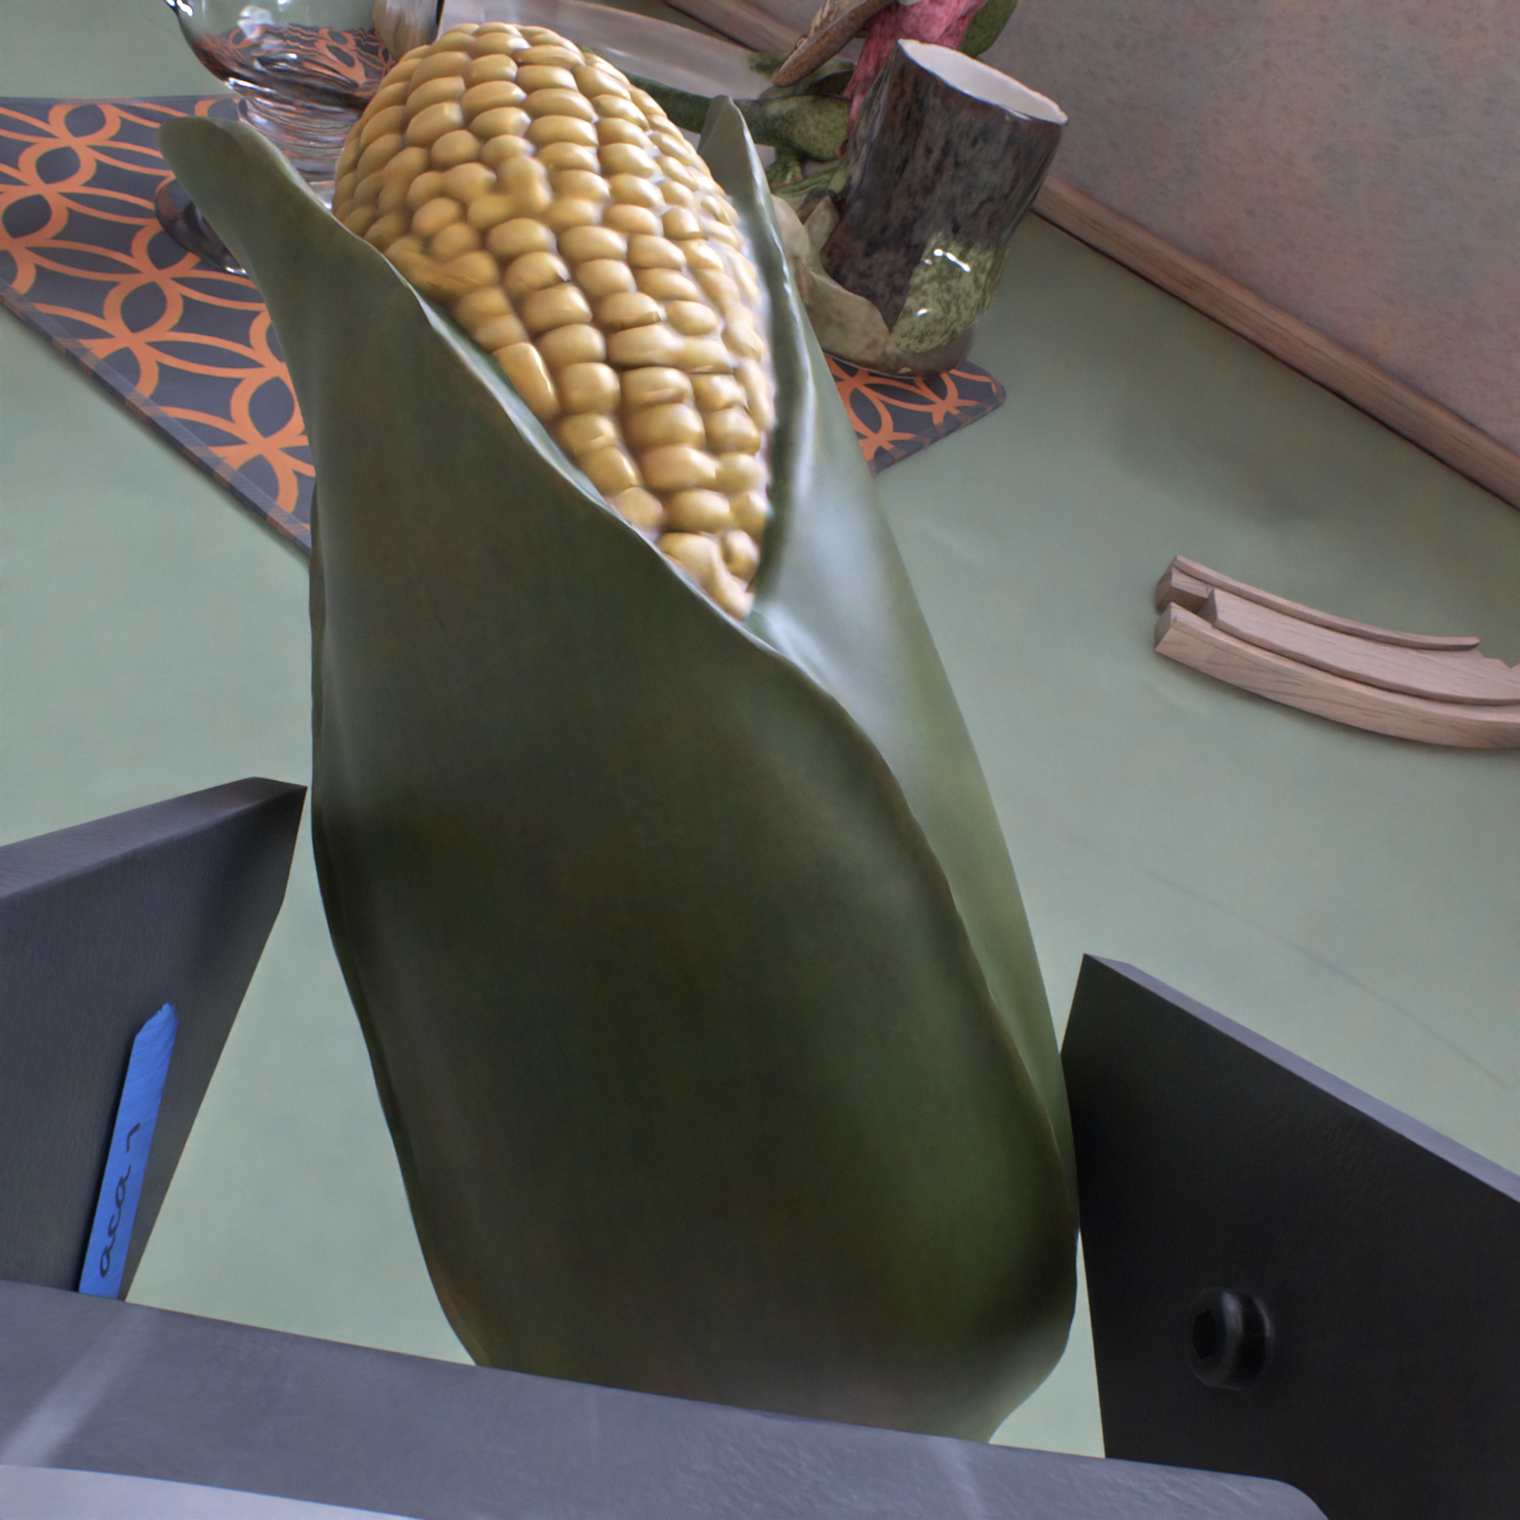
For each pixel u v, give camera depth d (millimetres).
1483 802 361
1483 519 547
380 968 98
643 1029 84
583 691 87
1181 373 541
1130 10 600
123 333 293
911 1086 86
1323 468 517
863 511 102
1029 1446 178
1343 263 595
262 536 262
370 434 96
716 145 123
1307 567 437
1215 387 543
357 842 102
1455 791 359
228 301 318
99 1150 70
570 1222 86
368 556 96
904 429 399
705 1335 84
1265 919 285
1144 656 352
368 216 104
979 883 97
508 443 90
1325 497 494
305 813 215
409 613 93
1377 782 347
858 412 396
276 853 98
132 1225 78
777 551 93
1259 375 579
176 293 313
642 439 93
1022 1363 93
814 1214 83
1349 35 555
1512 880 335
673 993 84
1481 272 565
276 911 103
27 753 204
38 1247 63
